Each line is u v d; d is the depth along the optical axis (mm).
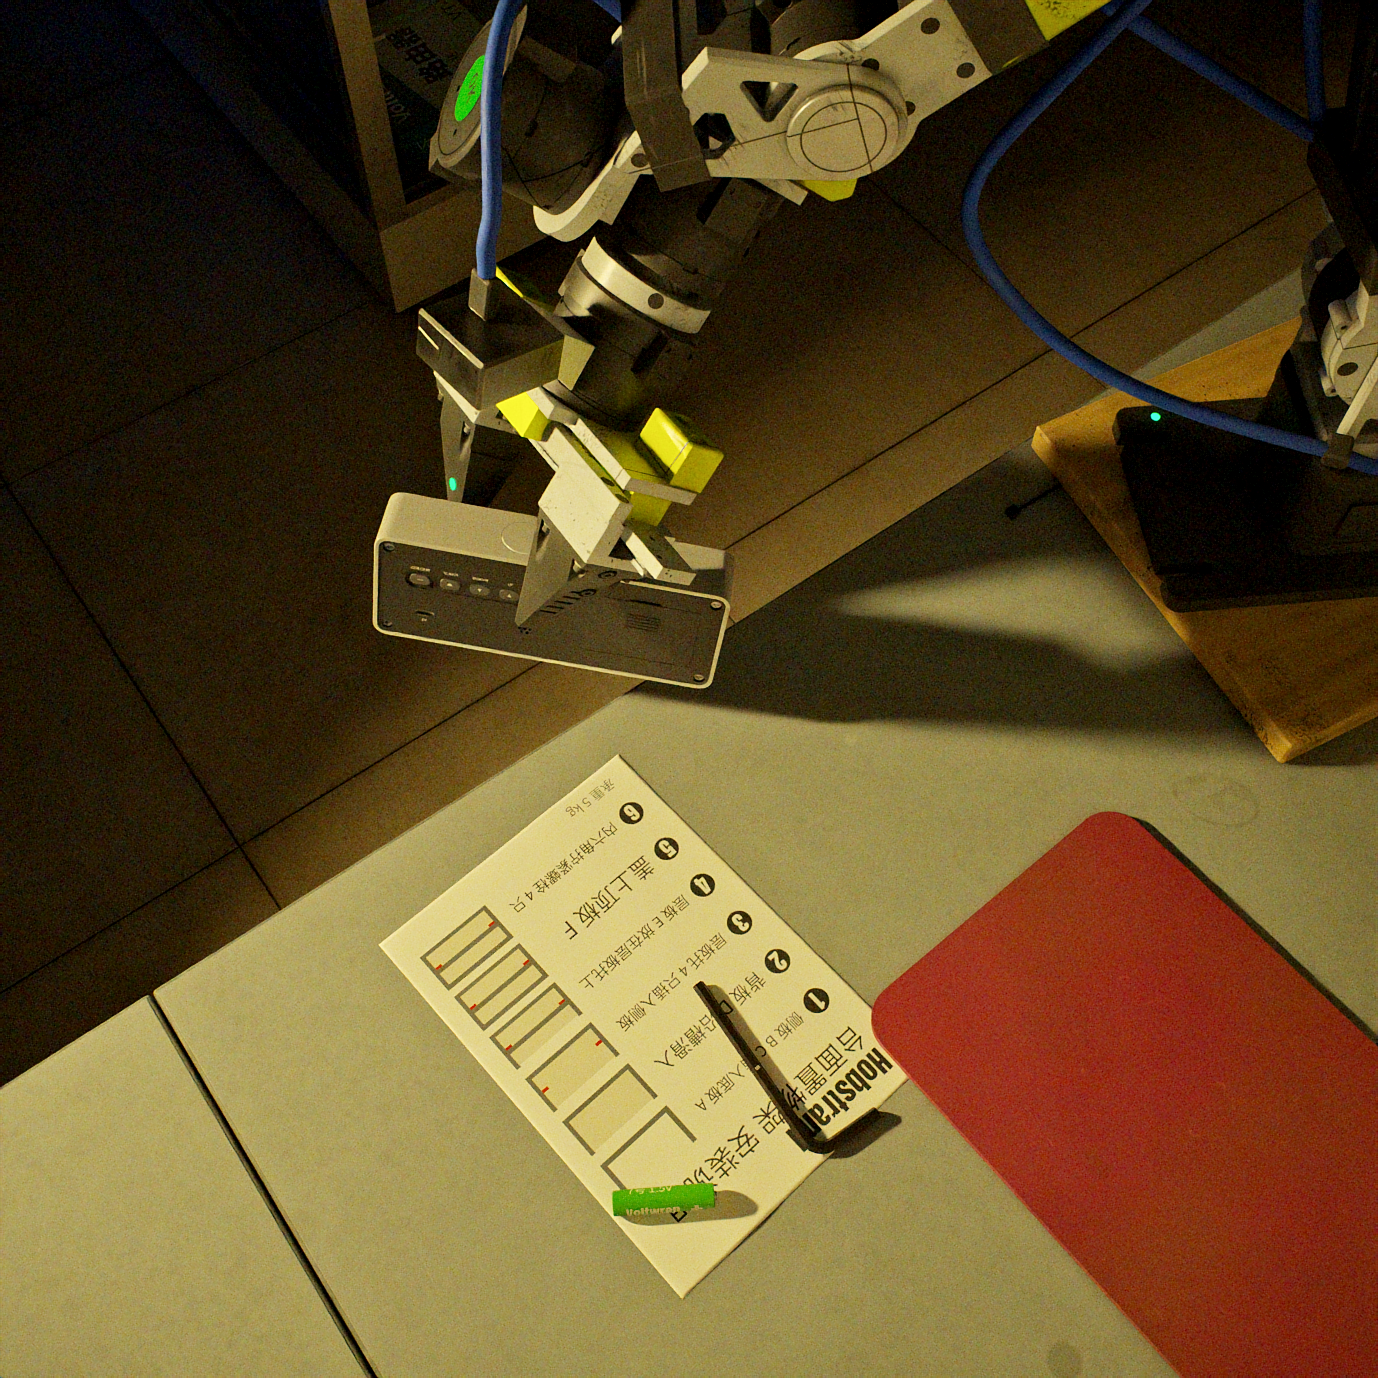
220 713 1768
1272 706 775
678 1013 713
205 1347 640
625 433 678
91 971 1613
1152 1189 670
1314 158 687
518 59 575
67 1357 638
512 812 764
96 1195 671
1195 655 808
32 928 1636
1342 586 800
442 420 737
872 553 843
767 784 772
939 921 736
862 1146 683
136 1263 657
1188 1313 645
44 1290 651
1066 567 839
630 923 734
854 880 747
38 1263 657
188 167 2218
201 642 1815
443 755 1742
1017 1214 669
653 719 791
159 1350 640
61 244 2140
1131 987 716
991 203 2187
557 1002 715
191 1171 676
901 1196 672
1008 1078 694
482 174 578
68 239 2145
